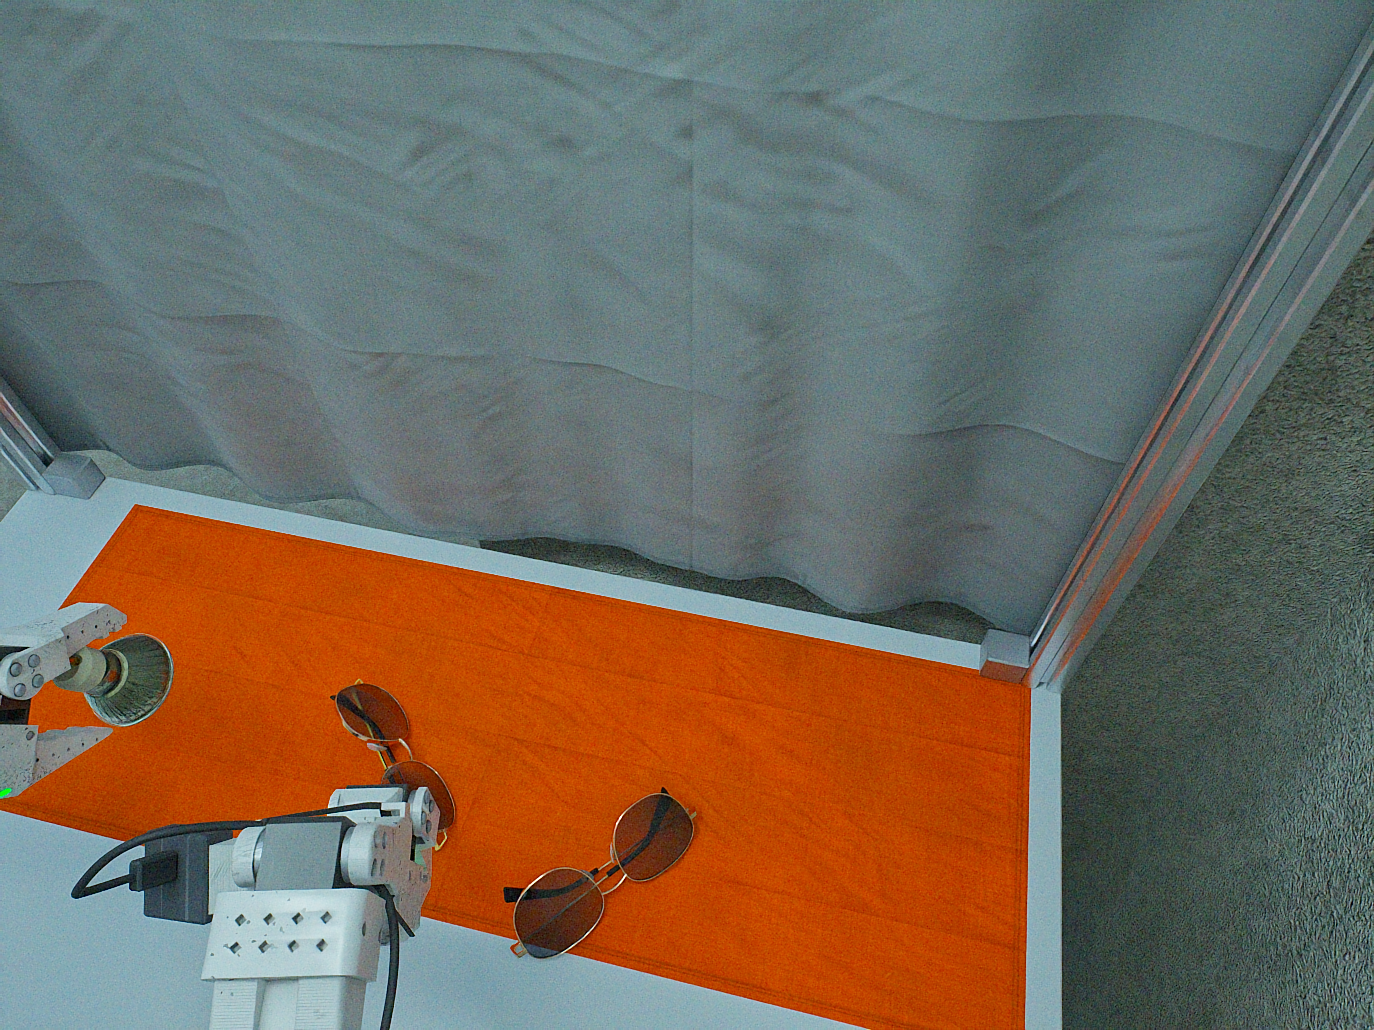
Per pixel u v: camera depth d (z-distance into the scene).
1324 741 0.713
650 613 0.744
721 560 0.744
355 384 0.657
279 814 0.650
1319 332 0.549
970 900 0.614
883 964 0.592
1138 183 0.446
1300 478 0.638
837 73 0.432
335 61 0.475
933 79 0.417
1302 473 0.634
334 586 0.760
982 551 0.688
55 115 0.537
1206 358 0.452
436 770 0.668
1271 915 0.747
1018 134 0.429
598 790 0.659
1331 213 0.385
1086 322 0.513
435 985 0.586
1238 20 0.381
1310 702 0.740
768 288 0.529
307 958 0.333
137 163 0.560
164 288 0.631
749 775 0.665
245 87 0.491
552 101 0.479
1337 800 0.685
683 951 0.597
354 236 0.558
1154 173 0.440
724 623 0.738
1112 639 0.825
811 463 0.645
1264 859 0.770
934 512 0.654
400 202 0.536
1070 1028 1.144
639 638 0.730
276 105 0.496
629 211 0.515
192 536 0.790
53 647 0.452
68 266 0.665
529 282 0.575
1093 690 0.895
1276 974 0.727
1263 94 0.395
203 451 0.821
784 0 0.407
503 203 0.534
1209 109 0.409
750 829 0.642
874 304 0.520
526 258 0.561
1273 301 0.415
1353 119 0.351
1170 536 0.708
